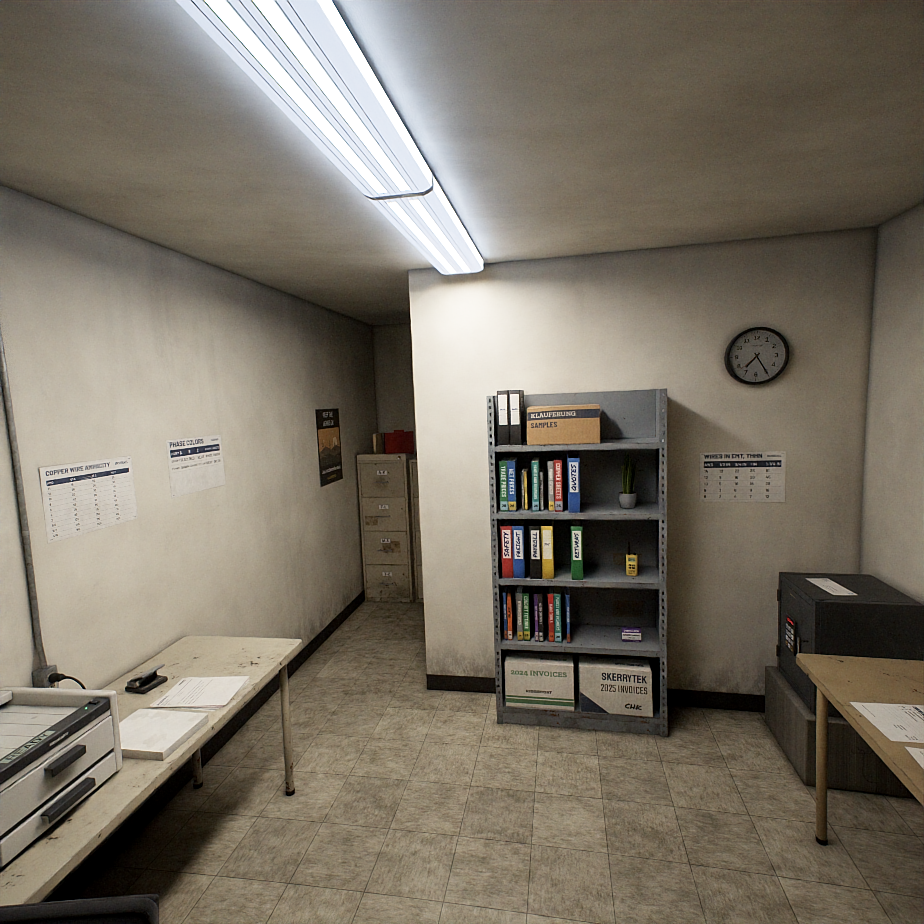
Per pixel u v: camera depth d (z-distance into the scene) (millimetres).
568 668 3087
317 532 4278
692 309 3047
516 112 1545
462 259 2799
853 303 2913
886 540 2806
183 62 1292
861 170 2104
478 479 3370
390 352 5571
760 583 3155
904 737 1787
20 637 1987
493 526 3161
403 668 3882
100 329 2330
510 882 2172
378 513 5093
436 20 1172
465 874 2213
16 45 1236
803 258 2928
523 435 3159
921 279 2525
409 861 2283
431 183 1883
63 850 1487
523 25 1198
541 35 1232
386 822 2492
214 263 3023
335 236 2599
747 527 3131
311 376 4220
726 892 2113
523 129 1642
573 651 3064
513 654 3238
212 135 1624
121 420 2425
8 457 1950
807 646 2684
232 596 3191
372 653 4132
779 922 2001
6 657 1941
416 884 2179
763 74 1431
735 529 3144
